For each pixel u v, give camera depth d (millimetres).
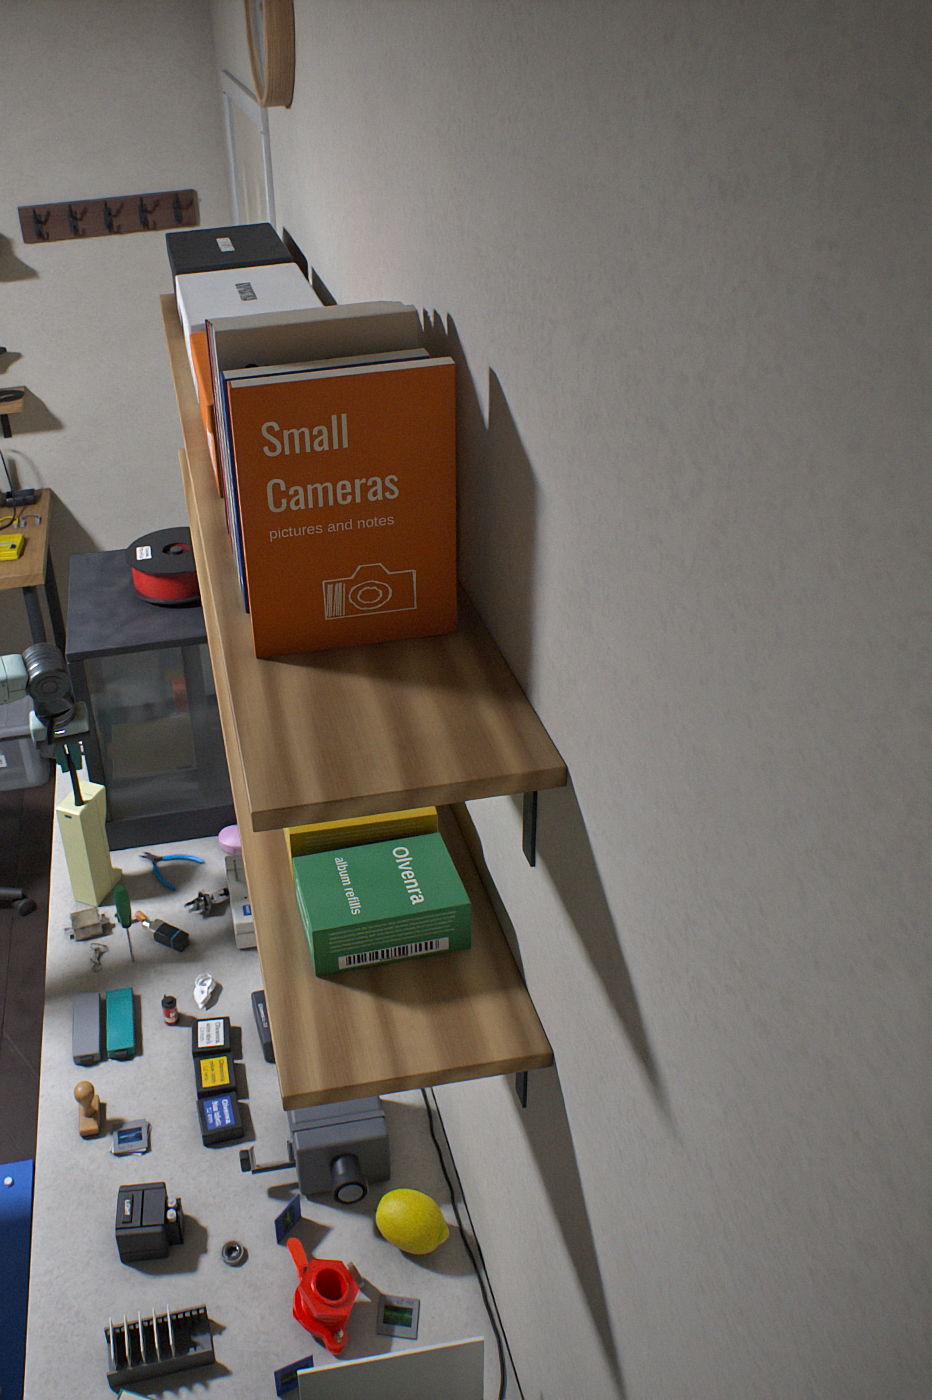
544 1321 1258
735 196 556
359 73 1372
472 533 1129
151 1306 1547
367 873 1215
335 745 973
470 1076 1078
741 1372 735
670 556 683
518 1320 1393
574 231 766
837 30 462
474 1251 1579
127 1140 1759
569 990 1003
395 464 1026
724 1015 691
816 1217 609
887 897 506
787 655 564
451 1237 1598
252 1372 1466
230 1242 1609
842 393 491
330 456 1015
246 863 1331
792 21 492
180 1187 1693
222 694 1636
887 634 481
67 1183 1712
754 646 595
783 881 597
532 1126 1198
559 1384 1227
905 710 476
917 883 483
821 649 533
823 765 544
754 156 535
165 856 2304
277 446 1005
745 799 628
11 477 3753
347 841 1268
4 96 3244
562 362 820
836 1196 585
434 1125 1750
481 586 1121
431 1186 1666
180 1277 1578
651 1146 847
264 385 979
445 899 1174
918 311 436
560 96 760
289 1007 1146
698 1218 774
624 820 816
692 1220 785
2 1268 2410
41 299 3510
